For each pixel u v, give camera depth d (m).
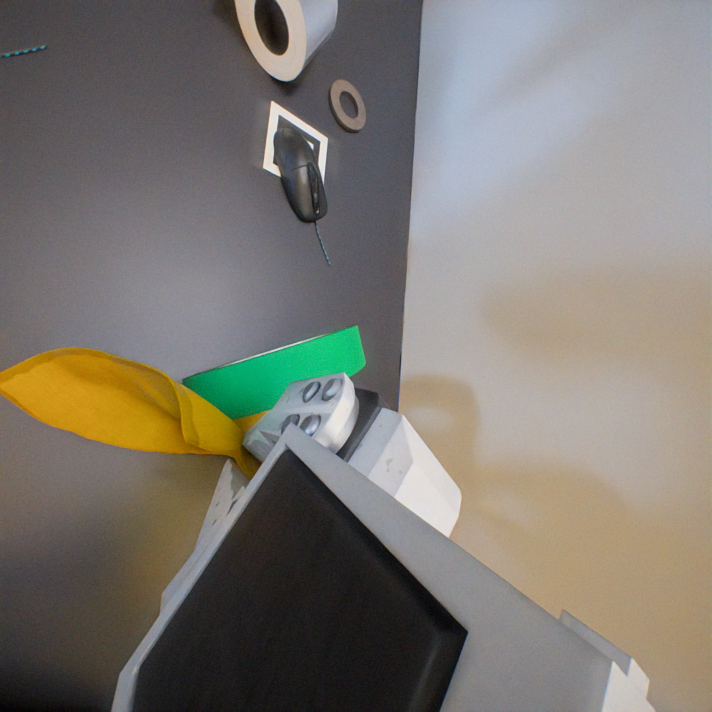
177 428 0.208
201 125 0.237
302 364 0.143
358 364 0.172
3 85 0.175
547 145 0.235
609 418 0.178
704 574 0.140
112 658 0.185
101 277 0.195
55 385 0.159
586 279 0.199
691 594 0.142
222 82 0.249
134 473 0.197
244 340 0.245
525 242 0.239
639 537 0.160
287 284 0.271
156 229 0.214
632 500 0.164
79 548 0.180
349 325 0.307
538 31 0.257
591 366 0.189
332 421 0.060
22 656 0.163
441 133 0.345
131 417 0.187
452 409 0.275
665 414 0.158
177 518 0.209
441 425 0.283
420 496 0.054
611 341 0.182
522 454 0.217
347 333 0.166
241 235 0.249
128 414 0.185
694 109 0.166
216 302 0.234
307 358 0.144
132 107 0.211
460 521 0.251
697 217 0.159
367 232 0.331
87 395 0.169
